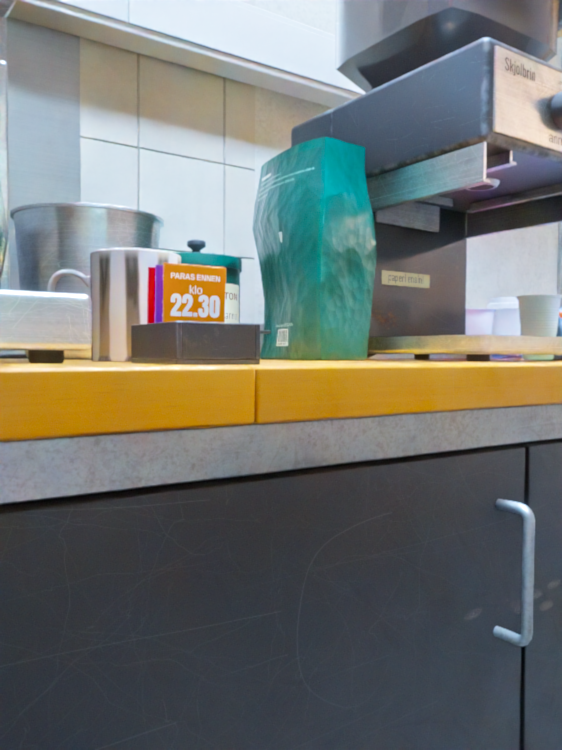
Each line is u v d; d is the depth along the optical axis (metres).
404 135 0.797
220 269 0.510
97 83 0.973
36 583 0.378
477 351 0.717
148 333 0.489
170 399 0.411
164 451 0.421
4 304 0.443
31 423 0.364
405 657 0.554
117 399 0.392
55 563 0.384
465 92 0.722
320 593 0.499
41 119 0.926
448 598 0.582
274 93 1.151
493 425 0.610
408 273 0.996
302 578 0.488
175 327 0.452
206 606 0.443
